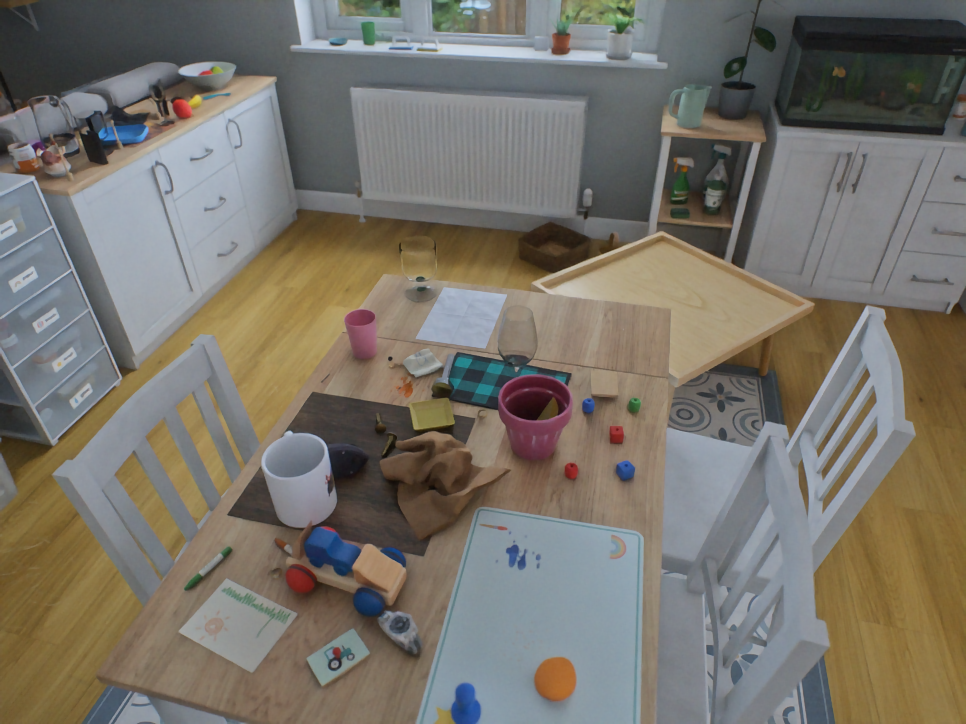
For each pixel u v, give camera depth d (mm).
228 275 3335
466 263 3457
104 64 3789
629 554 1120
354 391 1475
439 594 1067
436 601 1057
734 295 2566
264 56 3524
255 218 3442
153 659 987
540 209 3509
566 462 1294
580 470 1276
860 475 1189
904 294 2993
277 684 954
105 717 1649
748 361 2759
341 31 3515
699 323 2417
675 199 3200
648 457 1301
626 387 1472
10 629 1843
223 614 1043
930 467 2273
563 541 1143
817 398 1559
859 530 2068
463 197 3588
